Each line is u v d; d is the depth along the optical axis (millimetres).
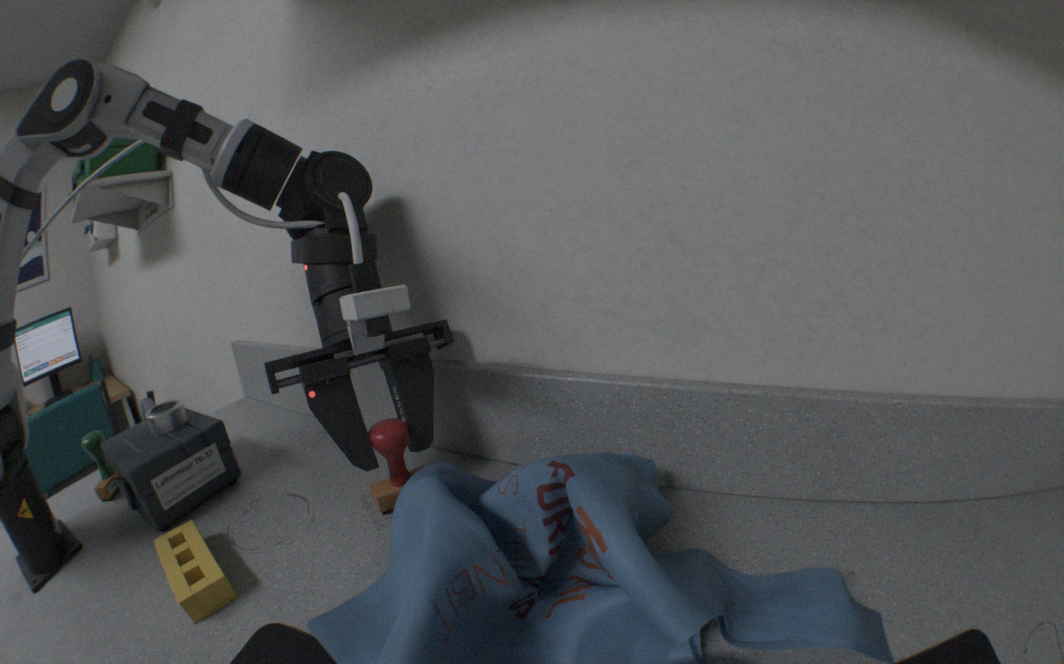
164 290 618
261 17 329
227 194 433
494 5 245
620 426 295
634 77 232
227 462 296
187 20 396
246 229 432
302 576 211
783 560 206
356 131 325
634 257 272
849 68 174
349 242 263
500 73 263
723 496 278
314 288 264
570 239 285
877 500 230
